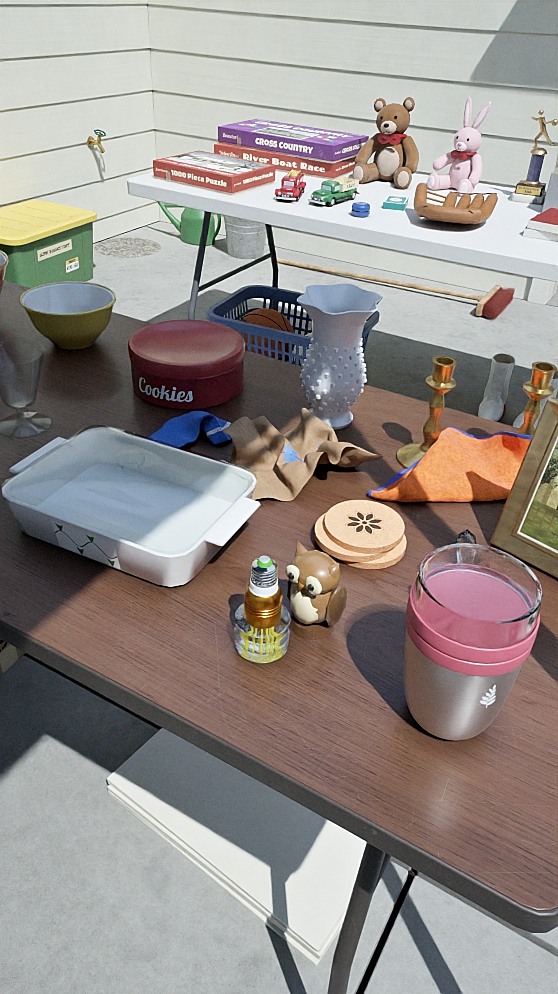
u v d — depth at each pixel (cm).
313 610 78.0
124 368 133.3
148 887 132.6
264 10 382.5
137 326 149.0
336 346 110.1
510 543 93.6
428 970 123.6
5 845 137.9
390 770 67.9
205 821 137.6
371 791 66.1
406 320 355.8
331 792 65.8
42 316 131.3
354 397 115.2
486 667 61.5
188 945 125.2
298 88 392.4
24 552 90.8
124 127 426.5
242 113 414.9
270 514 99.1
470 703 64.8
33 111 371.9
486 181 367.4
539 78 335.9
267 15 383.5
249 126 276.1
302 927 123.3
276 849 133.8
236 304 300.3
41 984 120.0
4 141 362.6
